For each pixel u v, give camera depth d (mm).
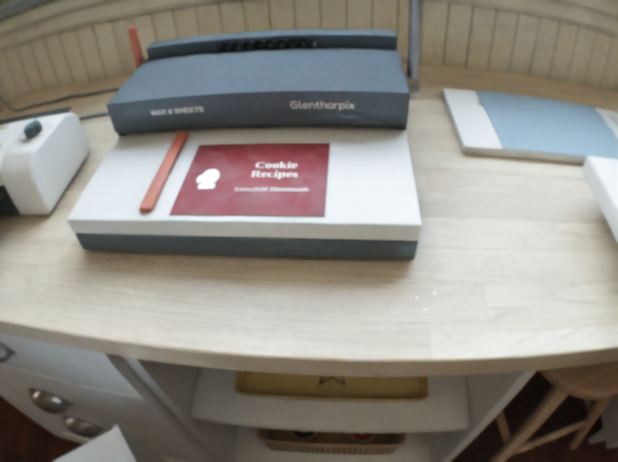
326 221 362
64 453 932
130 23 675
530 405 995
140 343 342
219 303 370
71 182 507
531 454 897
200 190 396
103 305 370
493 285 368
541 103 576
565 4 564
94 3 614
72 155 498
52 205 461
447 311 353
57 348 429
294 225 365
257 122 454
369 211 369
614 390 556
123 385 481
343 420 615
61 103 688
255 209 374
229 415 625
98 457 429
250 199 384
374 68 457
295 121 451
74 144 500
